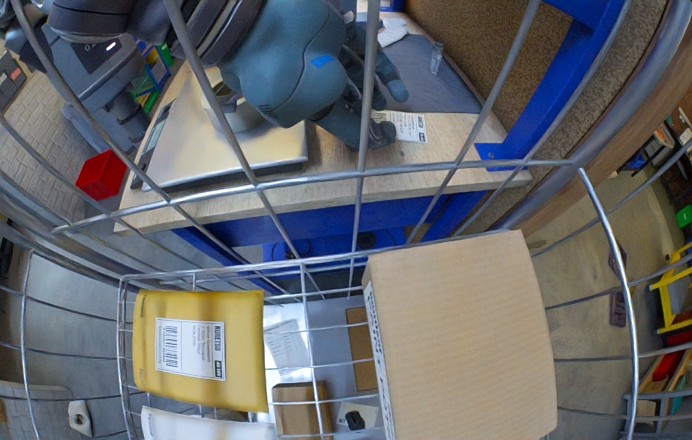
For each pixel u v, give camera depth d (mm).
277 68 152
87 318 1041
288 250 1070
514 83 335
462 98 427
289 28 144
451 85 446
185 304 301
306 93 172
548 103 232
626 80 120
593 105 189
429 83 446
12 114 480
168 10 63
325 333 927
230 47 135
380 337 214
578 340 952
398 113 400
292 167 330
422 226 963
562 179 243
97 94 473
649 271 1049
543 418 144
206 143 322
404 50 510
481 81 429
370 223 624
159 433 211
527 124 285
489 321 195
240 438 226
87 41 71
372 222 620
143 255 1239
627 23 73
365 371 733
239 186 201
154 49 1840
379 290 212
